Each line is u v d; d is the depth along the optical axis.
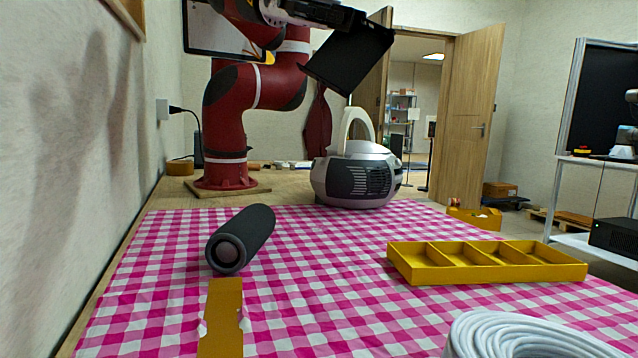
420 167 7.690
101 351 0.360
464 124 4.062
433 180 4.715
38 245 0.356
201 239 0.680
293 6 0.478
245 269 0.558
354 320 0.430
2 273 0.293
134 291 0.471
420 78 10.757
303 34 1.032
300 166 1.666
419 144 11.230
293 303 0.463
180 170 1.315
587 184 3.733
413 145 11.168
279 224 0.791
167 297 0.464
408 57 9.737
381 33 0.472
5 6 0.309
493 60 3.645
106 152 0.617
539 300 0.498
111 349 0.363
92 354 0.355
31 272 0.341
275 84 1.012
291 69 1.039
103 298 0.449
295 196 1.070
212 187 1.045
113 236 0.650
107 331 0.392
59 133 0.416
